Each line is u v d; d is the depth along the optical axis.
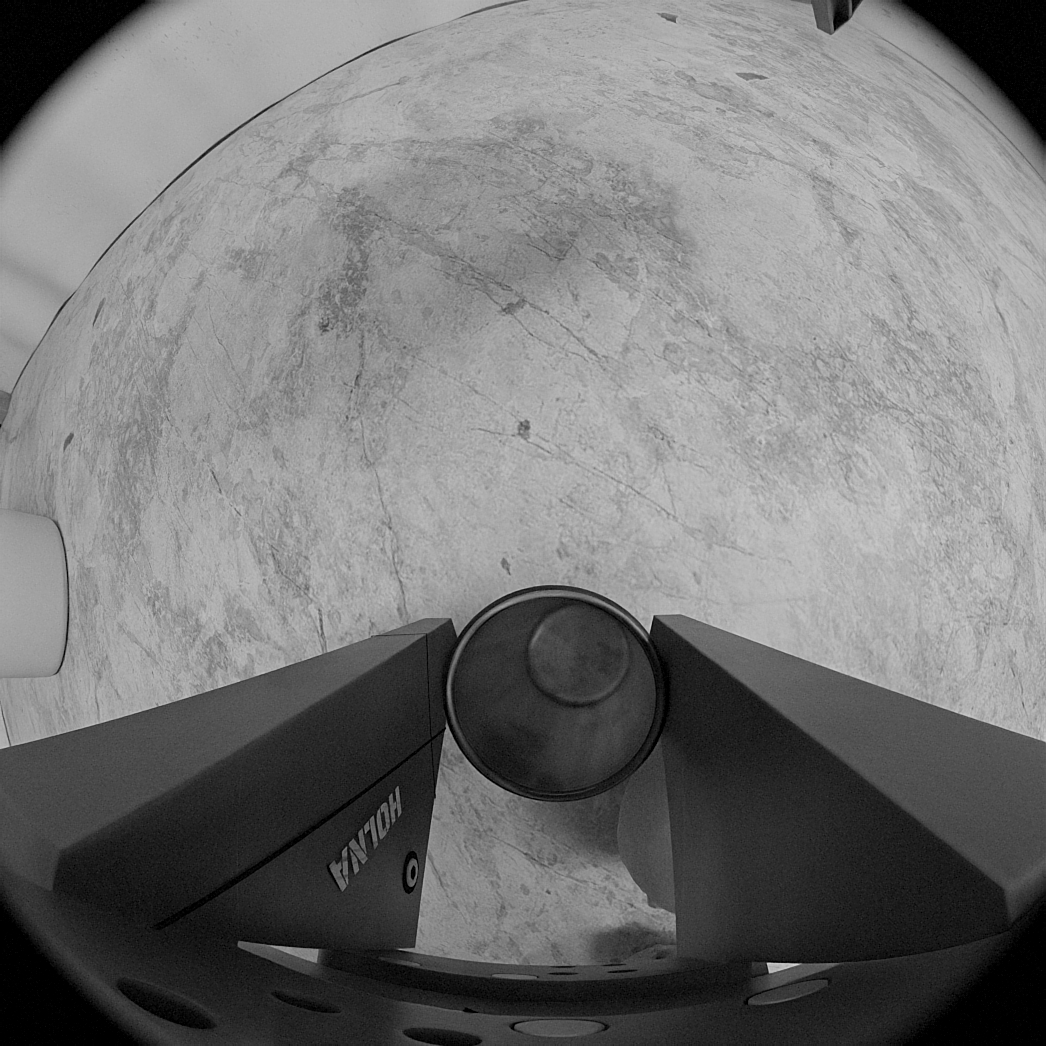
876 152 0.153
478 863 0.148
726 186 0.168
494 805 0.151
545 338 0.172
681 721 0.072
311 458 0.186
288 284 0.209
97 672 0.208
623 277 0.170
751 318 0.157
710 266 0.164
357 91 0.246
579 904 0.138
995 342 0.128
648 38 0.200
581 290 0.173
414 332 0.185
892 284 0.145
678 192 0.172
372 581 0.172
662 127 0.180
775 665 0.051
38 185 0.163
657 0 0.214
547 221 0.182
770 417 0.151
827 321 0.150
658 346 0.163
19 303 0.269
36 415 0.295
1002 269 0.128
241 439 0.198
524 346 0.174
